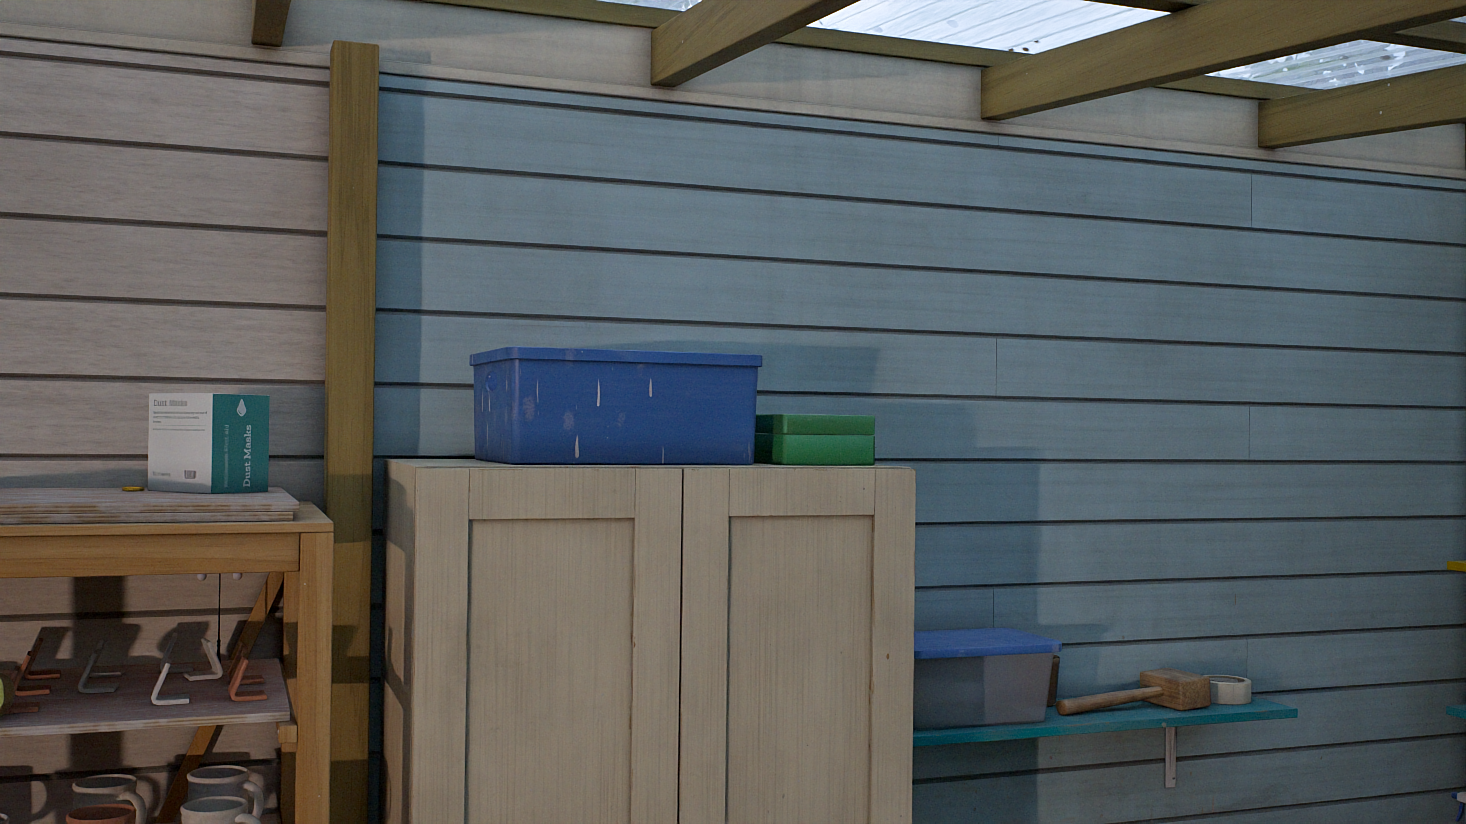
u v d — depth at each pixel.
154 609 2.129
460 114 2.294
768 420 2.205
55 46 2.084
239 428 1.958
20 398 2.066
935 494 2.600
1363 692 2.957
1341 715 2.936
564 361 2.007
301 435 2.205
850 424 2.184
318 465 2.214
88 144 2.099
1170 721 2.517
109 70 2.109
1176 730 2.788
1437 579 3.030
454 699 1.886
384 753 2.173
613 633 1.973
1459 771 3.050
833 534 2.092
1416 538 3.009
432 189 2.278
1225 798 2.830
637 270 2.399
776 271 2.489
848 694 2.100
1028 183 2.672
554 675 1.943
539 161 2.340
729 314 2.458
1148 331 2.768
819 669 2.084
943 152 2.608
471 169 2.303
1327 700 2.923
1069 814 2.700
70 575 1.643
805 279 2.509
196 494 1.907
